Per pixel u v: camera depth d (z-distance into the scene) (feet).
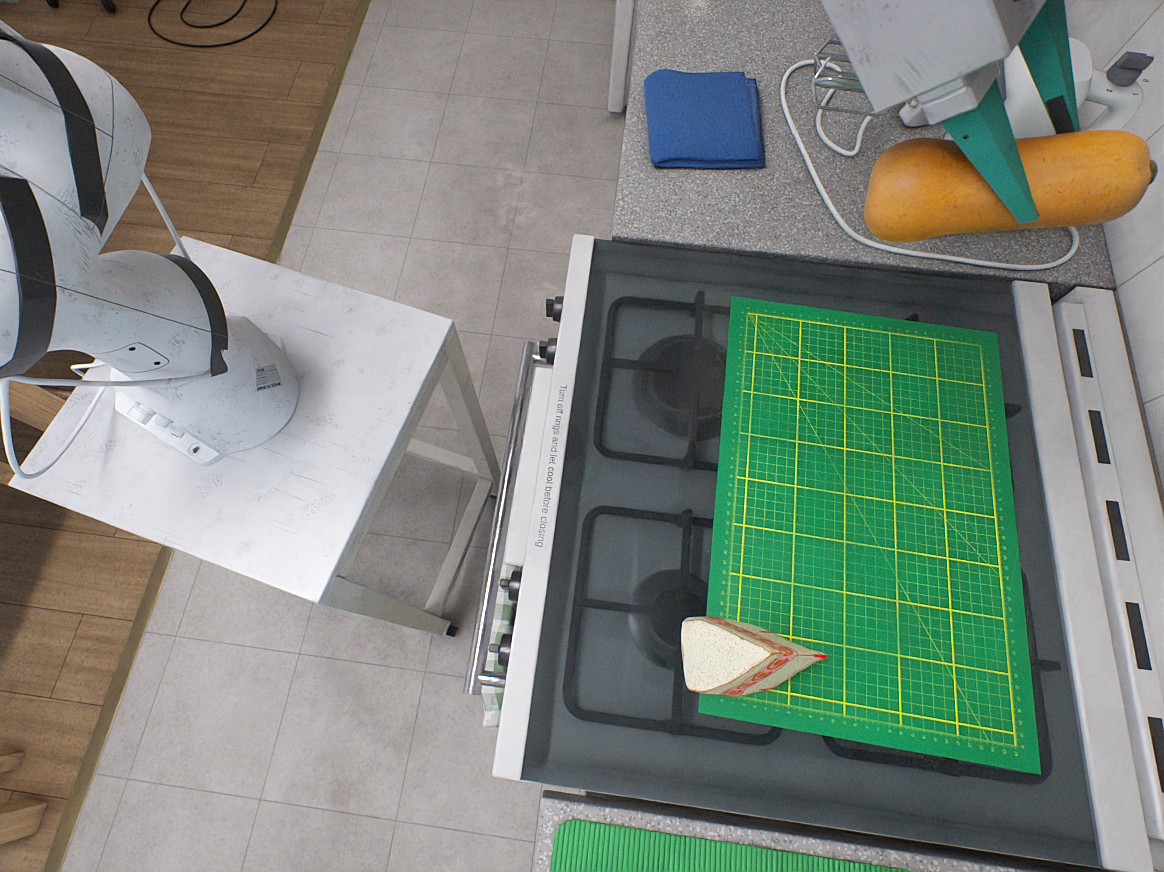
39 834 4.254
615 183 6.297
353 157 6.434
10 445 1.621
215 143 6.510
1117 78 1.853
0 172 1.288
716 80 2.601
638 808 1.743
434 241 6.044
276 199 6.238
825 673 1.822
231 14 7.226
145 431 2.407
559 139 6.512
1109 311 2.263
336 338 2.554
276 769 4.393
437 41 7.051
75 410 2.441
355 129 6.573
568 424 2.107
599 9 7.234
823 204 2.454
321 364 2.511
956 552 1.949
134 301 1.628
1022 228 1.116
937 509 1.999
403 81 6.825
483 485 4.441
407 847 4.219
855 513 1.995
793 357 2.201
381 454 2.370
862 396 2.145
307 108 6.685
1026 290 2.290
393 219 6.142
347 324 2.578
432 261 5.959
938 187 1.100
